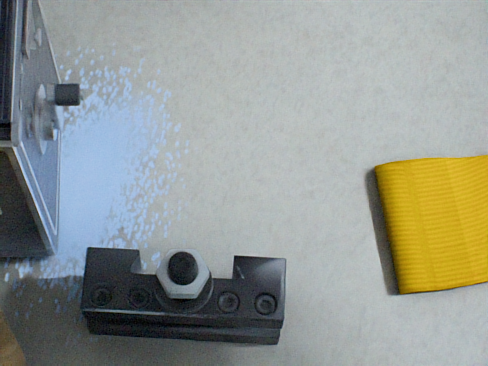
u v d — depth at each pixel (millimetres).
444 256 469
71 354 454
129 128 491
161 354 456
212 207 480
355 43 511
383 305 467
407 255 468
